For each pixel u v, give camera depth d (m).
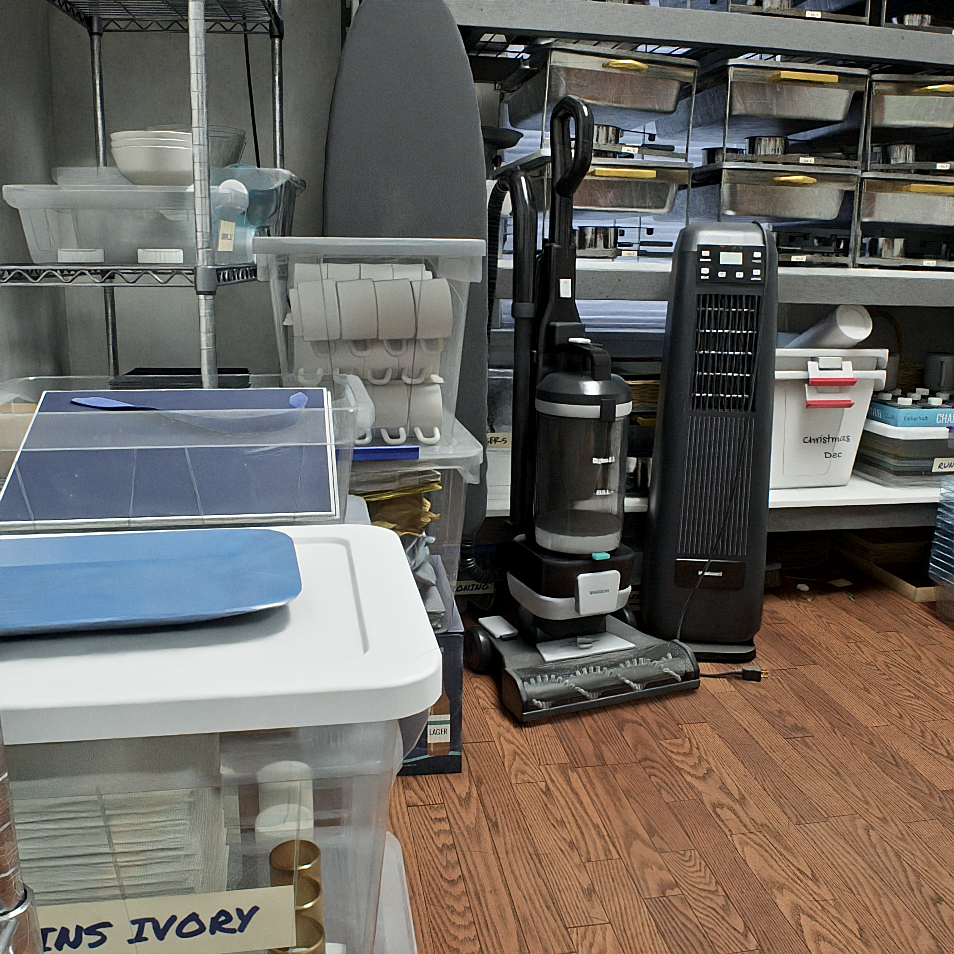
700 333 1.870
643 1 2.285
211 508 0.966
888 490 2.295
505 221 2.269
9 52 2.011
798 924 1.177
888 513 2.249
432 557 1.823
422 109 1.731
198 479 1.006
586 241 2.133
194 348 2.579
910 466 2.321
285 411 1.137
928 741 1.643
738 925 1.175
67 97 2.374
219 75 2.429
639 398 2.130
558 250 1.785
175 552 0.707
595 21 1.862
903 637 2.111
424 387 1.411
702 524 1.916
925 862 1.302
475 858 1.305
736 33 1.918
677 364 1.862
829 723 1.708
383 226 1.749
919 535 2.601
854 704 1.783
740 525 1.910
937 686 1.863
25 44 2.129
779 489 2.283
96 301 2.504
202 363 1.457
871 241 2.270
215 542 0.720
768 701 1.793
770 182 2.018
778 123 2.093
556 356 1.833
